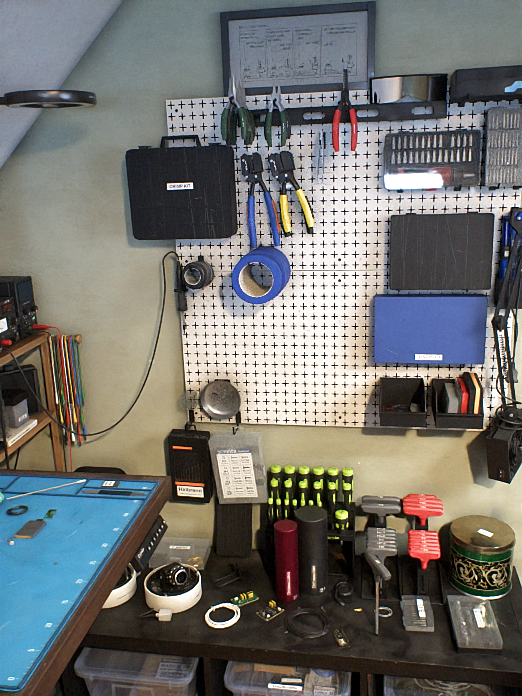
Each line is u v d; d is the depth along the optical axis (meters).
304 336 1.713
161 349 1.789
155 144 1.644
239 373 1.770
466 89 1.375
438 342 1.586
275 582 1.733
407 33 1.486
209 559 1.842
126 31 1.583
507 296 1.536
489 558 1.608
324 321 1.672
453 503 1.771
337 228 1.605
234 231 1.608
